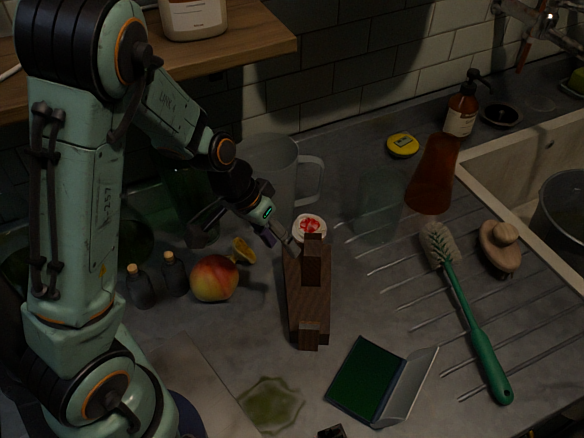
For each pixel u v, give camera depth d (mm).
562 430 1412
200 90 862
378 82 1038
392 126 1120
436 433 684
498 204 978
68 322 362
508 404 698
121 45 286
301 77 940
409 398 647
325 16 869
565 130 1172
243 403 717
